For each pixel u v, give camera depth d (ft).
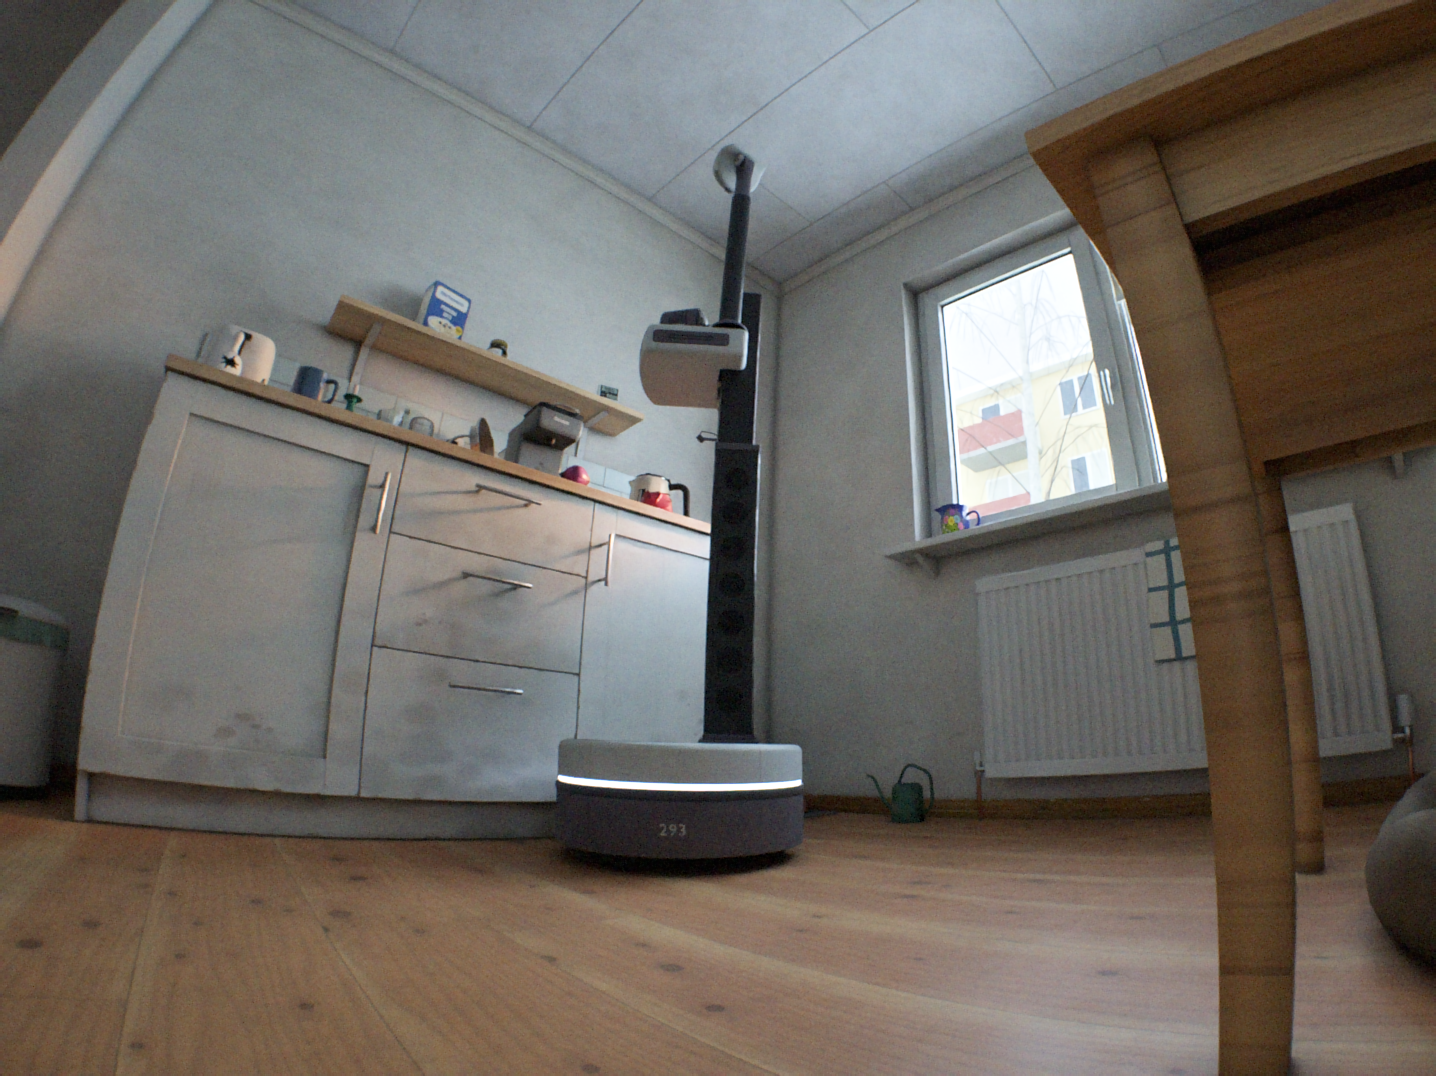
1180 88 1.434
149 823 2.577
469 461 4.627
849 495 8.648
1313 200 1.749
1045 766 5.893
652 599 5.813
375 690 3.799
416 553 4.209
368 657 3.806
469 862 3.385
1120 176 1.626
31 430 2.971
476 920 2.248
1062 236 7.722
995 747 6.274
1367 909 1.903
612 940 2.208
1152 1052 1.215
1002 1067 1.240
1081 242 7.527
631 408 7.910
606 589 5.431
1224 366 1.415
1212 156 1.521
